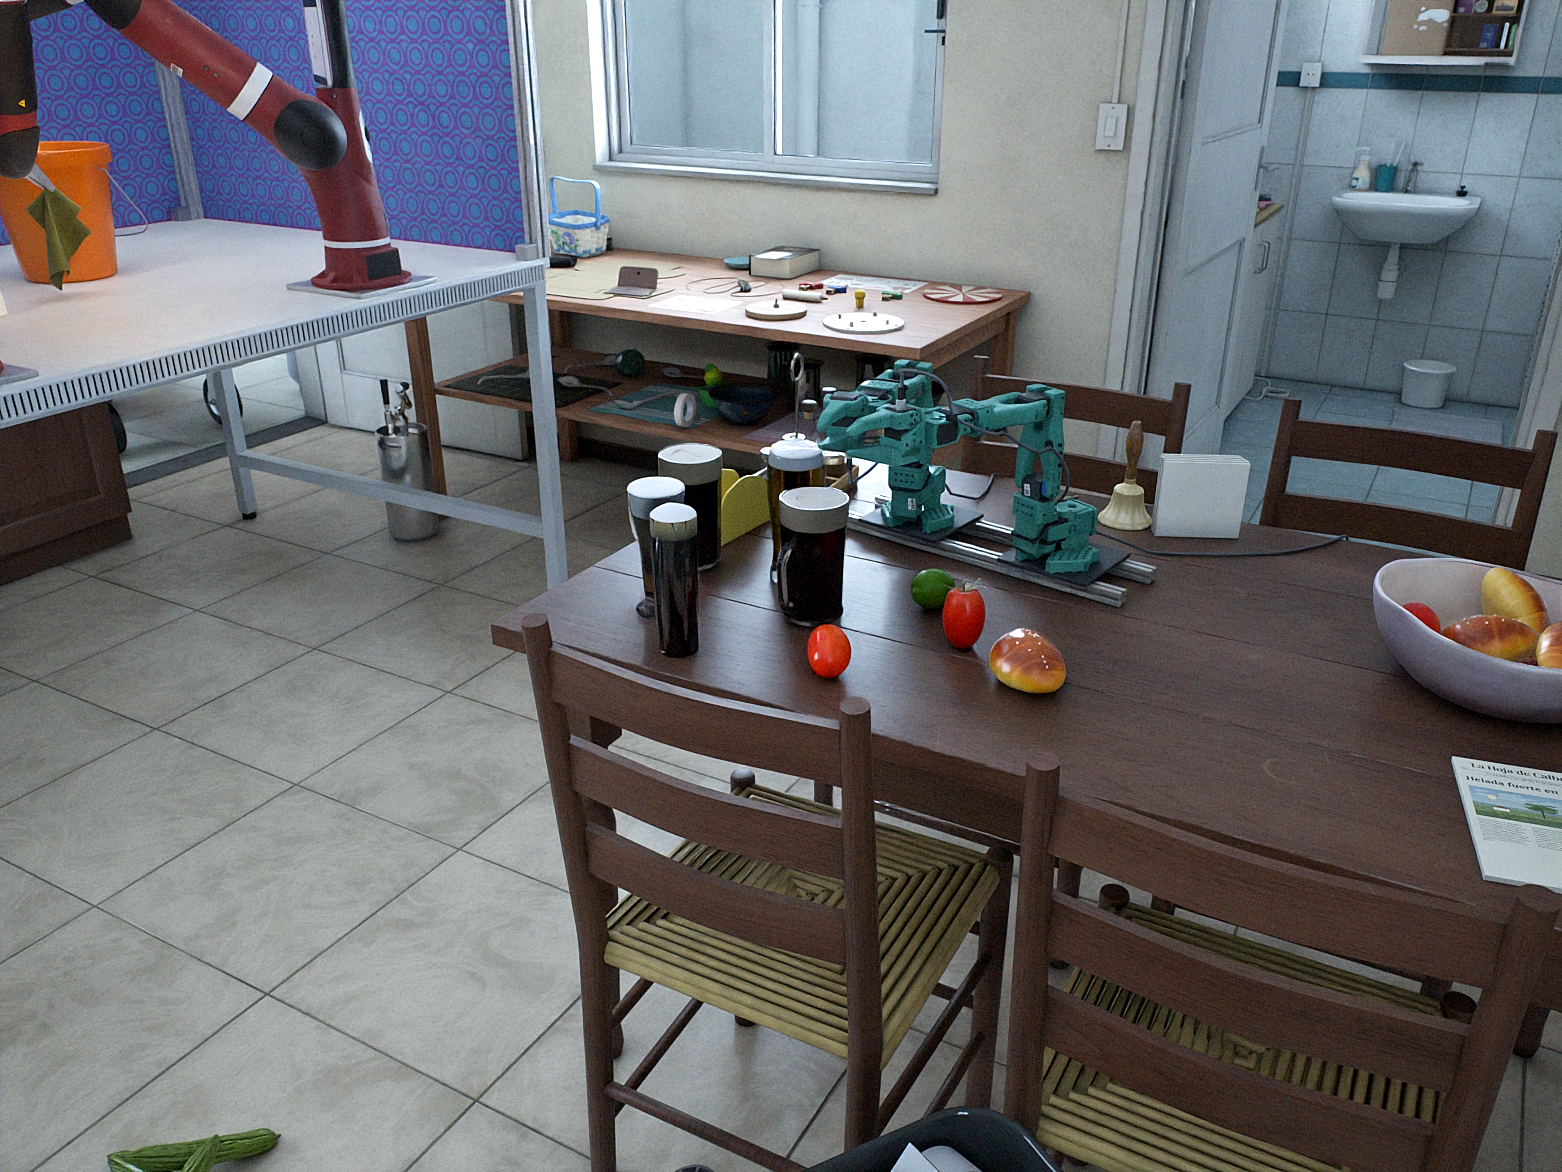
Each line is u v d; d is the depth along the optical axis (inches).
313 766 104.93
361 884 90.76
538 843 95.33
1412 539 78.45
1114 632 62.34
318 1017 78.71
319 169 95.95
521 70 112.68
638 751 107.28
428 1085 73.76
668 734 47.85
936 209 140.01
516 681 118.47
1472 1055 37.37
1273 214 185.23
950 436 57.97
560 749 52.57
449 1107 72.28
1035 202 134.27
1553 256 189.64
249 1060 75.46
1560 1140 70.48
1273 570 69.41
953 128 135.75
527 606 64.79
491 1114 71.82
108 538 147.48
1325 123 201.45
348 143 101.47
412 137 123.54
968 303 131.22
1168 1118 49.42
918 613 64.22
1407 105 195.05
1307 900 37.25
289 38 126.56
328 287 103.91
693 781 103.12
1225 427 192.76
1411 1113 49.65
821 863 48.20
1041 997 45.56
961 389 146.45
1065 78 128.19
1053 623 63.23
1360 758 51.82
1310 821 47.75
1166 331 139.10
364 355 183.48
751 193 150.62
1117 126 126.76
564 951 84.35
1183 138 131.05
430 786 102.29
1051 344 139.13
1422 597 61.25
